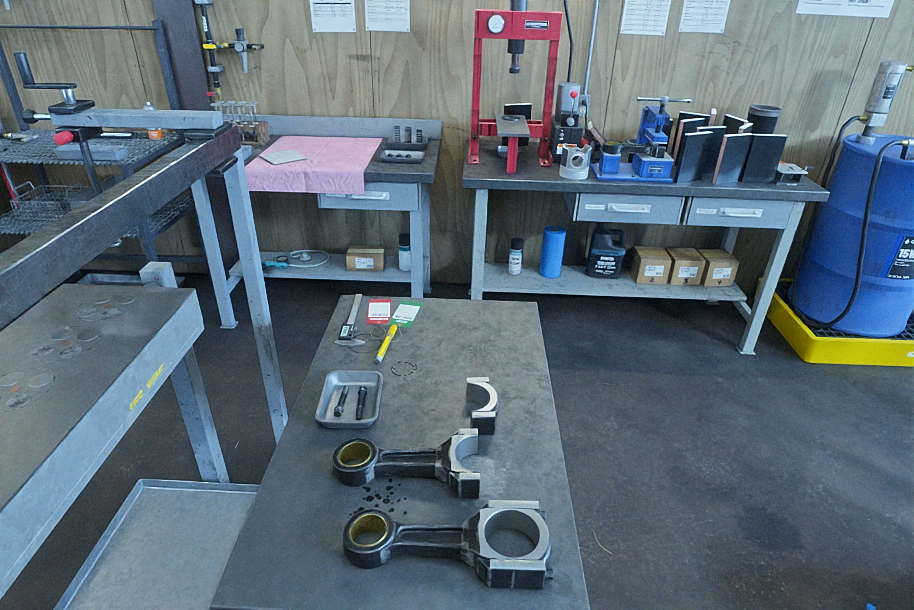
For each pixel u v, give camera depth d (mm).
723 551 1874
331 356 1284
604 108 2881
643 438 2332
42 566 1764
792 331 2922
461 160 3048
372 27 2724
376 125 2929
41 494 875
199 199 2610
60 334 1178
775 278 2656
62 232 748
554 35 2396
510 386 1206
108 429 1041
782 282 3256
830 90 2791
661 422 2418
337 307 1470
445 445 992
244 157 2564
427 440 1061
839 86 2779
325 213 3236
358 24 2720
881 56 2700
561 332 3011
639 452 2263
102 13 2730
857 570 1817
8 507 809
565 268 3185
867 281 2645
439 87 2858
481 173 2476
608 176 2432
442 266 3385
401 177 2470
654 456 2245
